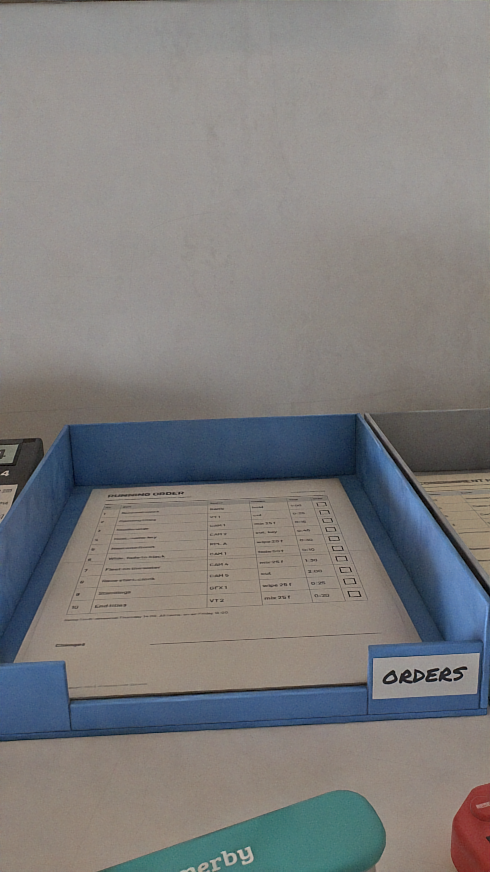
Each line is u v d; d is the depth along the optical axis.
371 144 0.683
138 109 0.666
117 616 0.462
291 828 0.255
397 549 0.541
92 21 0.645
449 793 0.329
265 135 0.677
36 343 0.718
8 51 0.648
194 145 0.676
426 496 0.490
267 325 0.724
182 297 0.713
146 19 0.646
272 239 0.702
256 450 0.686
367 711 0.374
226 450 0.685
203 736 0.368
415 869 0.292
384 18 0.655
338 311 0.723
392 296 0.722
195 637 0.438
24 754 0.359
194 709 0.368
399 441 0.690
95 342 0.721
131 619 0.459
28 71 0.653
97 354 0.724
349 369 0.740
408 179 0.693
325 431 0.684
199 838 0.259
